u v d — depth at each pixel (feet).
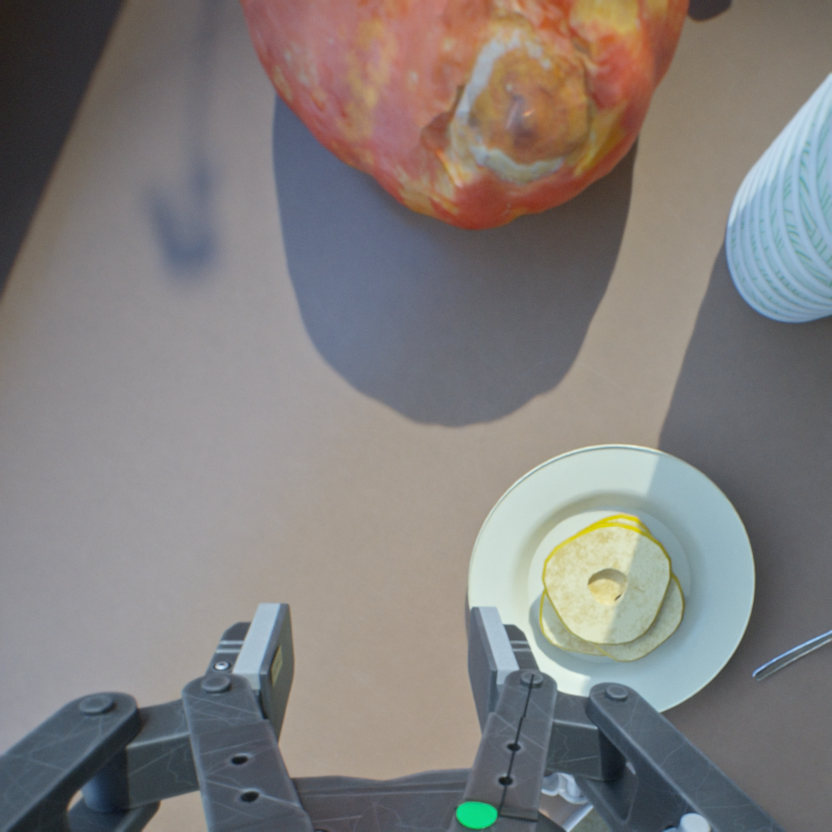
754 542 1.211
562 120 0.744
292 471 1.181
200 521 1.224
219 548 1.245
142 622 1.314
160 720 0.382
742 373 1.093
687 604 1.245
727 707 1.356
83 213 1.025
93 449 1.175
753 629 1.282
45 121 0.978
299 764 1.446
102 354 1.109
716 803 0.356
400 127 0.747
